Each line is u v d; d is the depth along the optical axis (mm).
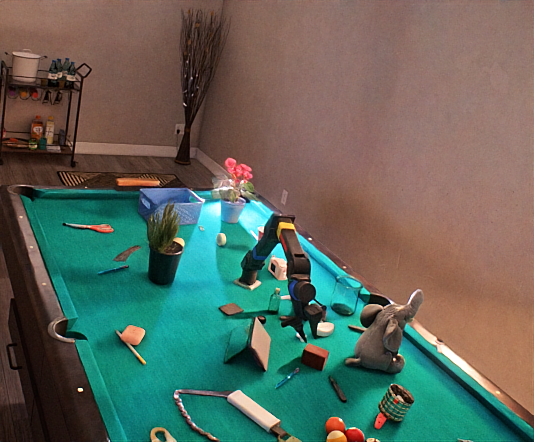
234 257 2806
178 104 6552
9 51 5674
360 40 4424
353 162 4430
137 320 2174
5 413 2670
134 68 6227
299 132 5057
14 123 5888
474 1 3541
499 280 3307
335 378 2056
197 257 2737
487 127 3421
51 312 2054
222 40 6390
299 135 5055
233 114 6097
